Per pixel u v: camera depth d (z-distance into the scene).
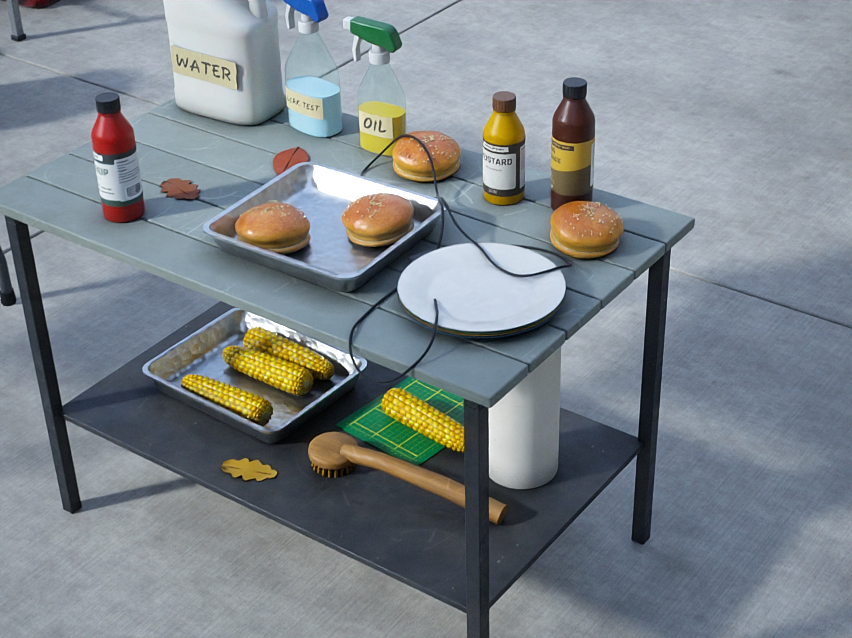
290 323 2.048
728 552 2.557
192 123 2.550
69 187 2.371
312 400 2.579
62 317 3.210
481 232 2.225
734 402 2.907
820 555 2.545
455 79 4.166
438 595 2.185
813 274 3.286
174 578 2.534
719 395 2.927
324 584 2.514
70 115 4.031
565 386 2.963
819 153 3.755
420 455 2.448
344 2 4.654
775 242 3.402
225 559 2.570
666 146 3.804
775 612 2.436
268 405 2.504
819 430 2.829
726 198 3.575
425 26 4.482
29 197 2.346
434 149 2.339
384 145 2.426
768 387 2.945
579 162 2.212
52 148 3.872
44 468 2.786
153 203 2.321
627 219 2.248
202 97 2.544
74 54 4.369
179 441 2.496
